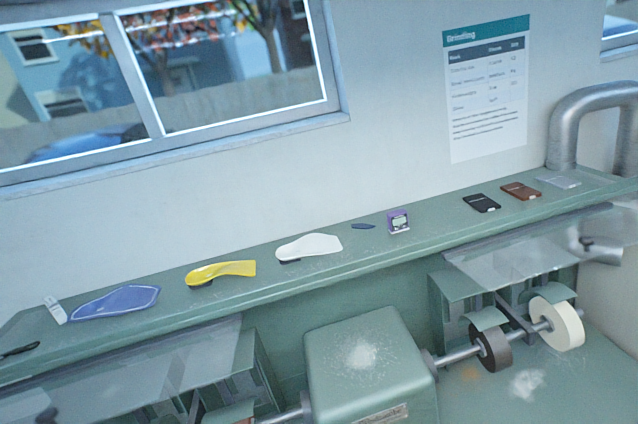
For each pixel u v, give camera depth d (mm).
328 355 996
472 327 1066
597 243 1217
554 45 1080
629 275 1199
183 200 981
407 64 994
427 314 1223
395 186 1125
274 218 1066
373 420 857
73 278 986
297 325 1107
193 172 961
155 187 951
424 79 1021
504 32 1024
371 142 1052
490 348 976
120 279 1019
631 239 1156
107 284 1016
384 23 940
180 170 950
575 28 1077
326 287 1081
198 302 838
